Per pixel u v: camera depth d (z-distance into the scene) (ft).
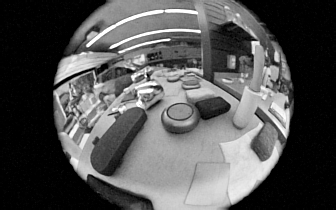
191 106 0.714
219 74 1.582
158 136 0.589
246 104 0.375
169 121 0.581
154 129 0.661
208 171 0.273
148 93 0.820
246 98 0.370
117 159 0.316
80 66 3.329
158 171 0.324
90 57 3.751
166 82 1.954
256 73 0.252
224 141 0.438
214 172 0.252
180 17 3.599
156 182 0.250
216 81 1.596
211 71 1.576
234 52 1.286
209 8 0.568
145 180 0.254
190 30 6.599
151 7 1.786
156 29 5.794
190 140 0.522
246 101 0.372
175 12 2.781
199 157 0.386
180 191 0.189
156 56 13.499
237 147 0.346
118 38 4.765
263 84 0.959
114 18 1.415
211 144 0.452
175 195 0.164
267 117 0.376
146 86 0.839
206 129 0.586
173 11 2.567
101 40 3.054
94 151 0.255
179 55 15.202
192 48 14.970
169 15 3.202
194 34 8.259
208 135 0.529
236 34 0.941
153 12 2.394
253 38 0.639
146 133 0.622
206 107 0.678
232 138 0.433
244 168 0.174
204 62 1.719
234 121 0.523
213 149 0.412
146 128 0.677
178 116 0.614
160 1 1.302
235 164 0.242
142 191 0.172
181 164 0.363
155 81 0.951
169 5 1.831
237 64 1.490
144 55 14.553
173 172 0.316
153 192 0.179
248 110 0.364
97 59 5.784
